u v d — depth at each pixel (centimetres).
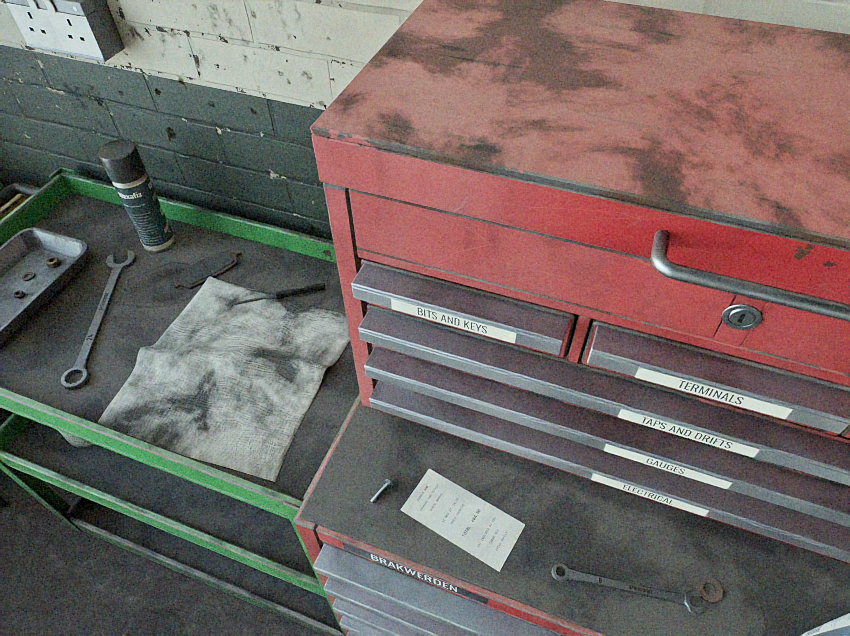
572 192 40.8
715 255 40.3
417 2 72.6
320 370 91.0
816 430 49.4
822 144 42.5
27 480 132.4
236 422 87.5
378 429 72.1
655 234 40.5
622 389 52.4
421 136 43.8
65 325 99.8
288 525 112.5
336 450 70.3
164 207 114.8
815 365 44.5
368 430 72.0
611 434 56.3
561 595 59.8
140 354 93.6
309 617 130.1
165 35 89.8
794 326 42.4
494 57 51.1
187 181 112.6
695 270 37.8
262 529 112.1
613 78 48.7
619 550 62.6
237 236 113.5
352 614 76.4
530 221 43.8
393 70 49.9
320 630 130.6
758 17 61.2
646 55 51.0
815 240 37.0
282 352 94.8
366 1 74.8
